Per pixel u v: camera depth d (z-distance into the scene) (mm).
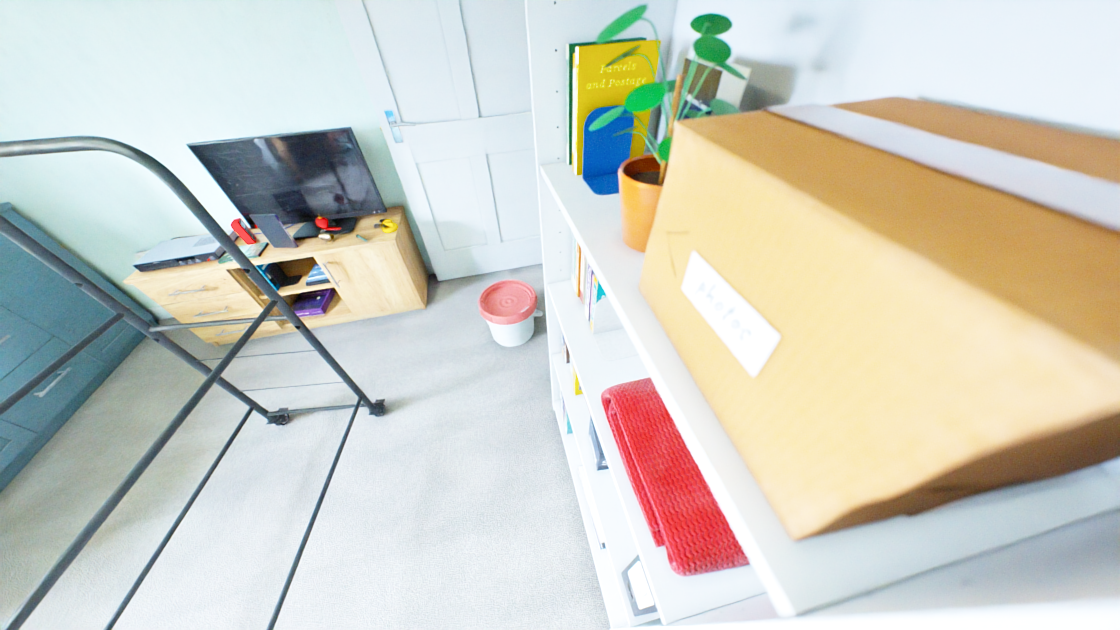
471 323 1980
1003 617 93
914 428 134
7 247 1525
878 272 135
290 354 1876
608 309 759
